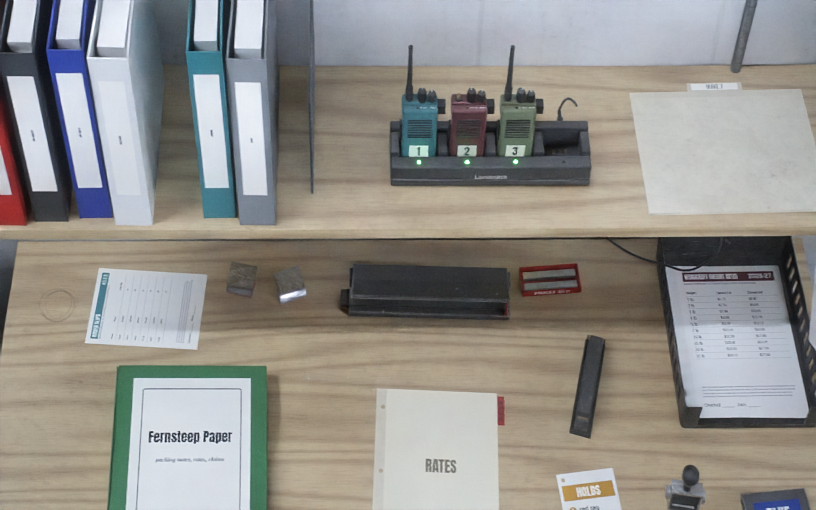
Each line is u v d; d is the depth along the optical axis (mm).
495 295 2546
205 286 2614
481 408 2497
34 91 2021
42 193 2160
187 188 2250
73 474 2398
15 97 2028
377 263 2659
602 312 2619
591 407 2449
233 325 2572
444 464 2434
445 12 2340
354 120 2341
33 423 2448
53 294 2593
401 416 2482
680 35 2395
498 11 2344
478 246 2690
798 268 2691
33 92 2022
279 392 2500
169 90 2359
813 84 2423
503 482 2421
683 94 2399
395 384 2518
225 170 2150
